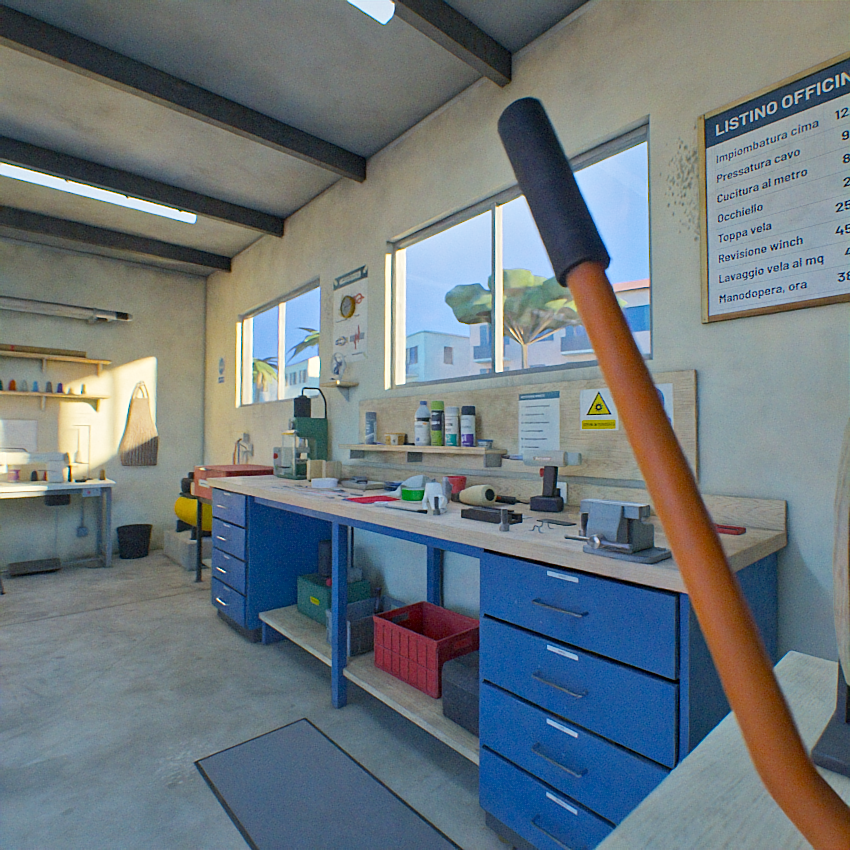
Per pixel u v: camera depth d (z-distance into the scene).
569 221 0.276
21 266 4.482
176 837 1.437
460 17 2.078
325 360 3.534
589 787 1.192
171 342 5.309
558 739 1.260
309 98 2.619
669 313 1.742
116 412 4.966
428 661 1.952
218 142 3.013
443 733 1.691
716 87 1.633
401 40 2.228
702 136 1.649
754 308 1.530
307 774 1.717
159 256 4.550
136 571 4.320
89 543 4.797
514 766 1.370
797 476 1.454
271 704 2.182
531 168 0.293
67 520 4.685
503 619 1.403
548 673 1.287
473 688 1.678
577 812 1.214
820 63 1.406
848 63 1.363
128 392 5.038
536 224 0.296
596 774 1.179
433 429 2.475
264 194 3.672
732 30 1.597
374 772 1.738
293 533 3.001
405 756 1.828
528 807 1.325
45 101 2.617
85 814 1.518
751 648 0.212
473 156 2.473
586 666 1.206
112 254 4.874
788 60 1.480
